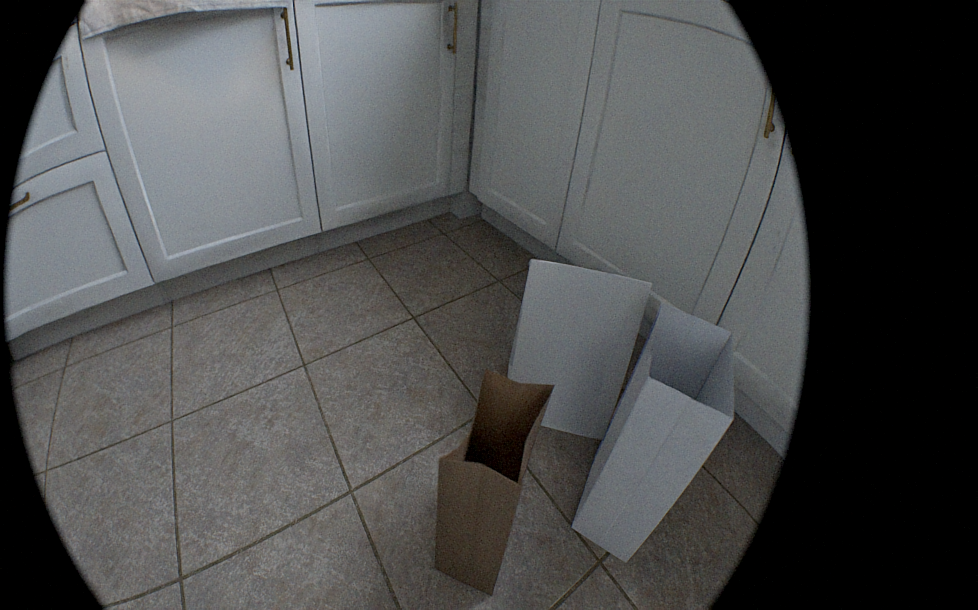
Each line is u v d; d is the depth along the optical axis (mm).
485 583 524
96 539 567
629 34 704
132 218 865
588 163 883
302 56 910
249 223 1044
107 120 744
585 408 720
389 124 1129
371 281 1167
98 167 774
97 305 985
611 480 506
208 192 947
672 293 772
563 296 663
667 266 769
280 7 832
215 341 969
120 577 525
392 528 618
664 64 658
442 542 512
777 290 564
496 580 504
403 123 1151
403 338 970
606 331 656
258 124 938
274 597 533
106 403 804
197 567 558
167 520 613
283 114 959
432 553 587
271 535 607
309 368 896
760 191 552
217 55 817
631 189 804
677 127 673
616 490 507
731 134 581
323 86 979
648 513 485
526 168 1088
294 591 541
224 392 840
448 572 556
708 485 636
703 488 633
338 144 1075
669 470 436
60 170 727
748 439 697
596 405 707
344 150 1093
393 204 1259
